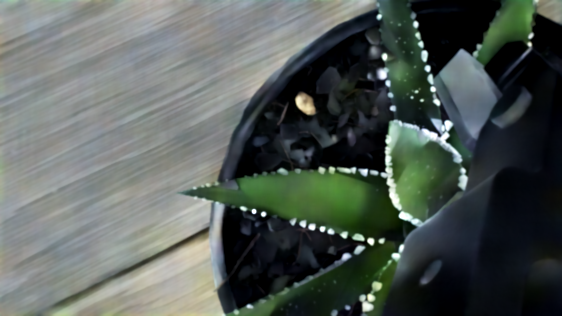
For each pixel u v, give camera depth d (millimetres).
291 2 302
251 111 161
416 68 158
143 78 292
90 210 298
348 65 167
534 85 99
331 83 166
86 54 284
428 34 170
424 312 71
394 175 141
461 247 74
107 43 286
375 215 161
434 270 77
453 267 72
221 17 295
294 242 172
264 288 173
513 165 89
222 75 301
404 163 141
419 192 154
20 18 275
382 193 161
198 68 297
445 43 172
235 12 296
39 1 276
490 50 150
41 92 283
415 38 155
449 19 169
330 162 171
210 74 299
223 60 299
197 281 319
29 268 297
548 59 177
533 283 79
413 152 141
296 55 162
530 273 78
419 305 73
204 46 296
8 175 287
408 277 79
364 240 175
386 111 171
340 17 309
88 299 308
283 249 172
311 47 159
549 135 87
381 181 159
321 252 173
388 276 157
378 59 170
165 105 297
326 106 168
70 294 304
